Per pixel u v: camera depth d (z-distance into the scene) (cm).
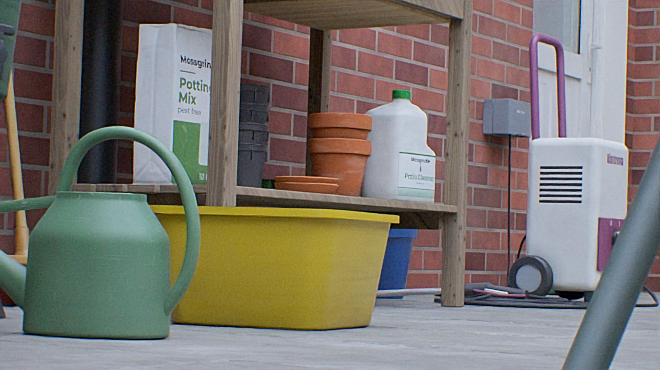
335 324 261.9
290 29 441.0
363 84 474.6
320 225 254.1
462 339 247.4
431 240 511.4
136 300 216.4
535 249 473.0
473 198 536.4
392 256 444.5
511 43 560.5
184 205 219.6
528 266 470.1
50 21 358.1
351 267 264.9
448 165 397.7
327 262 255.9
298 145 444.8
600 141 466.5
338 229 257.1
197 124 339.6
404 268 448.2
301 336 238.8
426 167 390.1
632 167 658.4
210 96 314.1
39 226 221.1
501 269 555.0
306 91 448.1
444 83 518.2
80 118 355.4
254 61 426.3
